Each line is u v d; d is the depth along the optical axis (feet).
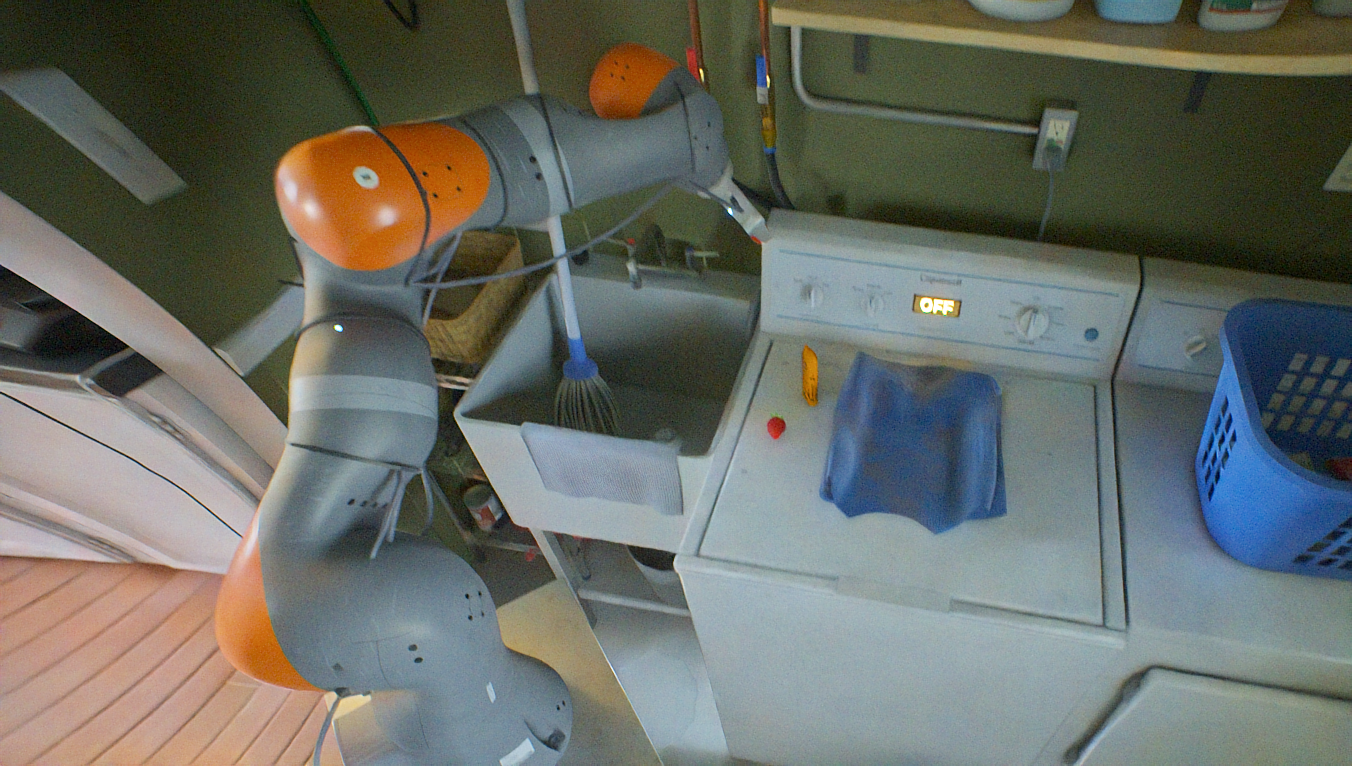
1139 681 3.850
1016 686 4.028
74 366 4.289
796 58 4.085
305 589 2.304
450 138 2.512
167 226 4.028
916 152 4.454
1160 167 4.261
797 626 3.941
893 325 4.524
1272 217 4.367
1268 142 4.049
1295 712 3.700
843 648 4.052
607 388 5.292
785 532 3.732
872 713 4.711
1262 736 3.975
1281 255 4.541
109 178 3.868
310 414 2.371
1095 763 4.685
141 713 6.195
